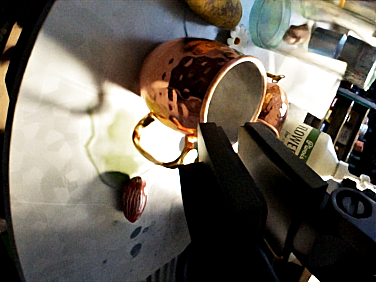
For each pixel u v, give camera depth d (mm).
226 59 88
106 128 76
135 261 132
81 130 56
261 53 256
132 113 96
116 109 80
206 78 82
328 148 397
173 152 167
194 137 102
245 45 191
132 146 106
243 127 51
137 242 134
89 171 69
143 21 68
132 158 110
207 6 94
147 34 77
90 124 62
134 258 130
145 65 76
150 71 75
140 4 58
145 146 122
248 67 133
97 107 64
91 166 70
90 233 72
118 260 105
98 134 70
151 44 85
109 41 53
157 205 161
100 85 60
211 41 95
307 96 575
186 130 95
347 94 2650
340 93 2648
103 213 86
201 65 81
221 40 159
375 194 4168
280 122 279
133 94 90
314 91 576
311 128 412
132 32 65
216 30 143
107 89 67
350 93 2697
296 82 525
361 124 2689
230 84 155
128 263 120
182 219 225
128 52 70
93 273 72
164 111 86
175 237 215
